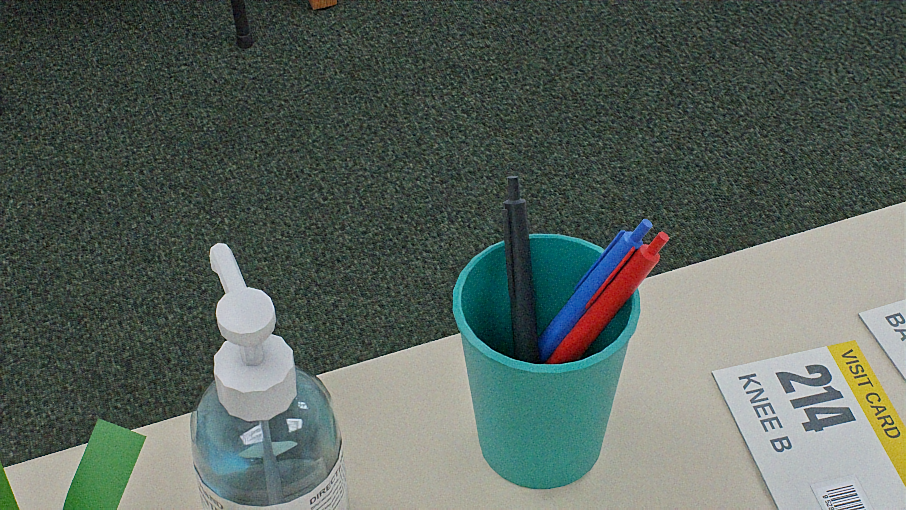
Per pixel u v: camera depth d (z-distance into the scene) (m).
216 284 2.292
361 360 2.190
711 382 0.776
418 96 2.574
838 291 0.816
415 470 0.742
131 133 2.520
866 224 0.850
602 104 2.555
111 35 2.692
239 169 2.459
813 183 2.422
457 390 0.774
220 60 2.643
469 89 2.584
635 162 2.459
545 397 0.671
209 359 2.195
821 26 2.686
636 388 0.774
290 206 2.401
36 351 2.209
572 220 2.374
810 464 0.739
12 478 0.741
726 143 2.487
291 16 2.722
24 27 2.710
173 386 2.162
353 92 2.582
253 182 2.439
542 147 2.486
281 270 2.310
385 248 2.338
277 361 0.622
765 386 0.771
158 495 0.734
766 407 0.762
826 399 0.765
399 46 2.663
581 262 0.709
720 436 0.753
